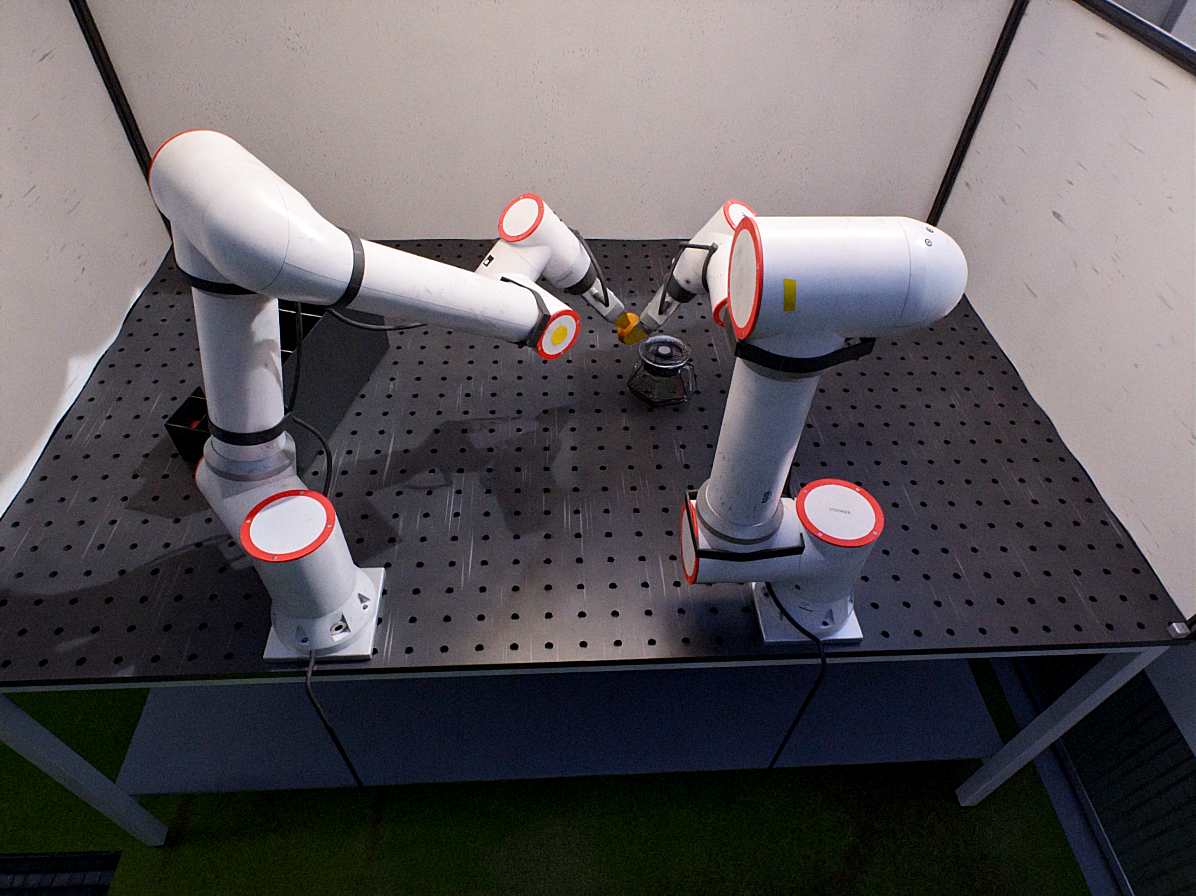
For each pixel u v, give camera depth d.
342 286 0.759
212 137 0.794
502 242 1.080
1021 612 1.160
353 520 1.240
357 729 1.591
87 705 1.840
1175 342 1.175
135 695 1.862
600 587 1.165
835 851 1.668
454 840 1.657
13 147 1.259
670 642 1.103
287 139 1.653
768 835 1.687
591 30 1.525
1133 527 1.269
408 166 1.713
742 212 1.135
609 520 1.258
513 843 1.657
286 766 1.533
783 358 0.722
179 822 1.664
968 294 1.748
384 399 1.445
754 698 1.670
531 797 1.726
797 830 1.696
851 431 1.427
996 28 1.565
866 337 0.733
